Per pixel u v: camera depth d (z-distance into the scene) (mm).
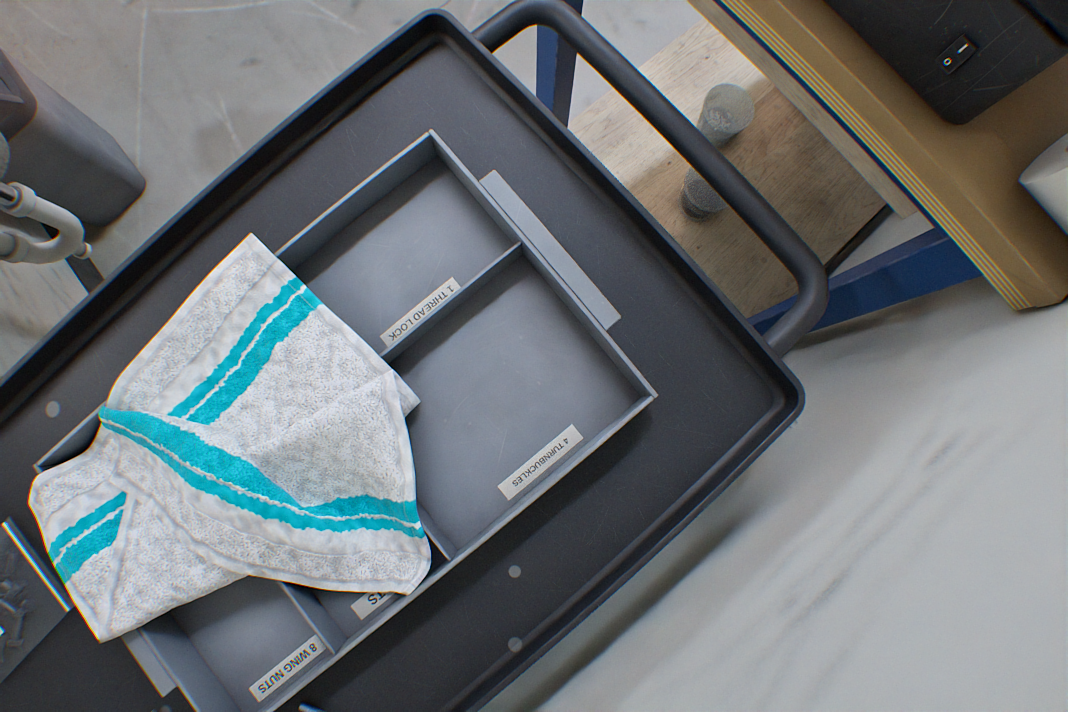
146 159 1288
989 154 337
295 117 383
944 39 293
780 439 548
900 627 231
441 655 368
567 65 777
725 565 415
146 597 327
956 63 292
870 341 570
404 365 385
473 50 397
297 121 388
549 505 378
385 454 343
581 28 393
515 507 352
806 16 347
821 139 1074
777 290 1040
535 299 389
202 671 354
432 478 376
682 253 371
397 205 397
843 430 448
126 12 1334
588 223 399
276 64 1312
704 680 310
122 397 350
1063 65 344
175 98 1305
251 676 362
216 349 361
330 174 404
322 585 351
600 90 1298
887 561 274
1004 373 325
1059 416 256
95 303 376
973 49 280
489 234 394
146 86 1310
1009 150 337
